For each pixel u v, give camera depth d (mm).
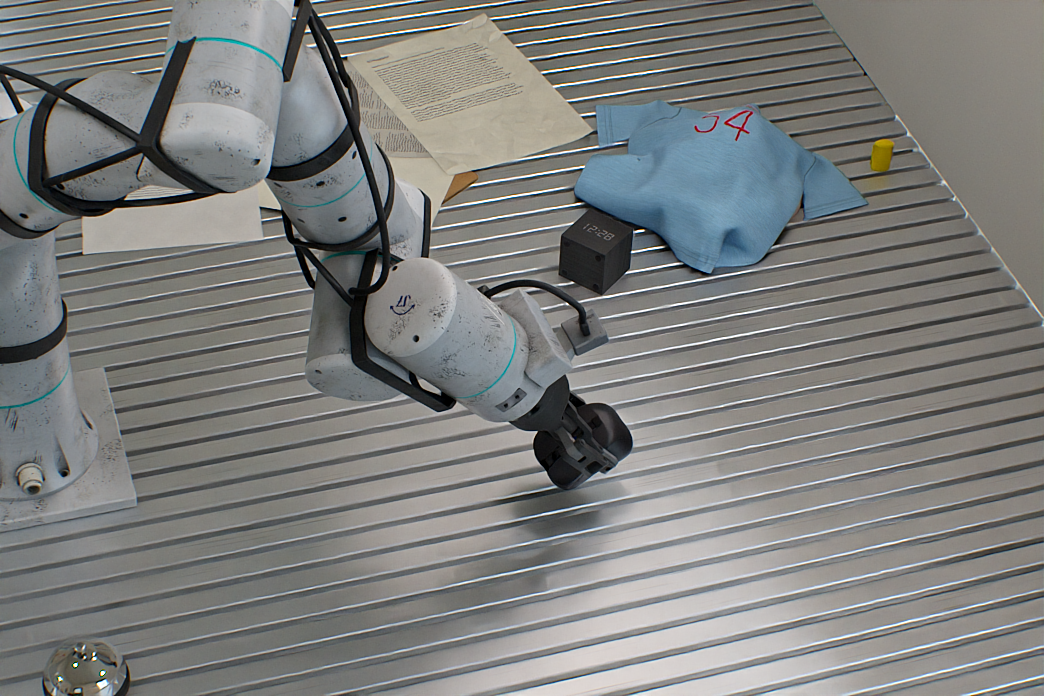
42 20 2926
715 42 2938
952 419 2408
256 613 2166
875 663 2155
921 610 2198
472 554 2236
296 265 2564
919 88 2749
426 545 2243
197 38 1737
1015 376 2463
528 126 2780
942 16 2649
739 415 2401
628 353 2470
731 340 2501
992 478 2341
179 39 1747
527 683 2118
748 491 2315
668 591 2207
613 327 2502
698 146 2646
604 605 2190
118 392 2394
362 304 2028
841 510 2299
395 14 2961
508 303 2118
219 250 2590
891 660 2161
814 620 2195
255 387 2419
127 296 2513
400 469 2323
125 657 2126
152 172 1759
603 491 2308
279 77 1764
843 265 2598
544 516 2283
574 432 2261
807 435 2382
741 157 2633
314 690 2097
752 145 2642
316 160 1865
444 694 2099
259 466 2318
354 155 1911
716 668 2137
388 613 2173
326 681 2106
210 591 2185
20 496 2243
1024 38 2460
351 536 2248
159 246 2580
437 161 2710
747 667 2138
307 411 2382
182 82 1724
